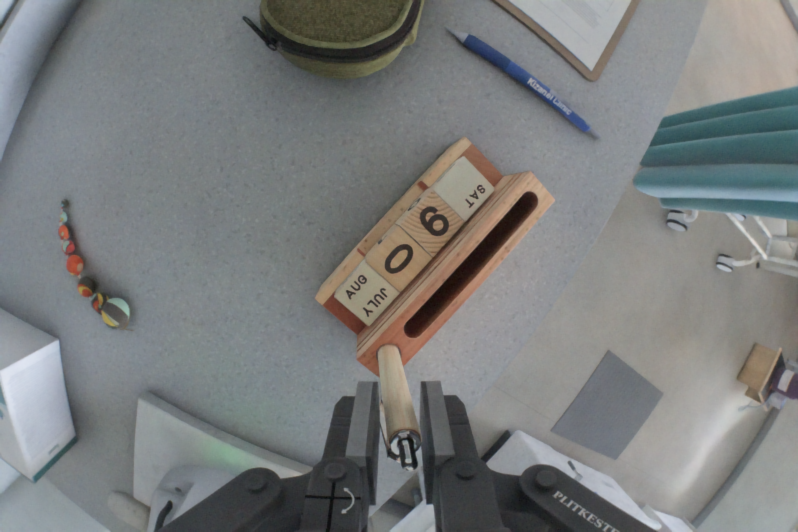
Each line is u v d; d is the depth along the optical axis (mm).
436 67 210
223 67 191
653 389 1385
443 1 202
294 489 68
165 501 186
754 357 1480
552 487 63
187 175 200
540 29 210
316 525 55
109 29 167
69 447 199
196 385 224
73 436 208
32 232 182
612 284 1248
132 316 209
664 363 1374
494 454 1247
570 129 229
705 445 1607
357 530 54
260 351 226
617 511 52
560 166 232
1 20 92
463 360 246
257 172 207
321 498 62
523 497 63
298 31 146
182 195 202
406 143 217
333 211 218
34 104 163
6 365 132
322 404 238
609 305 1261
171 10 175
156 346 215
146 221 200
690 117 746
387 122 213
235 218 210
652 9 220
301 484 70
